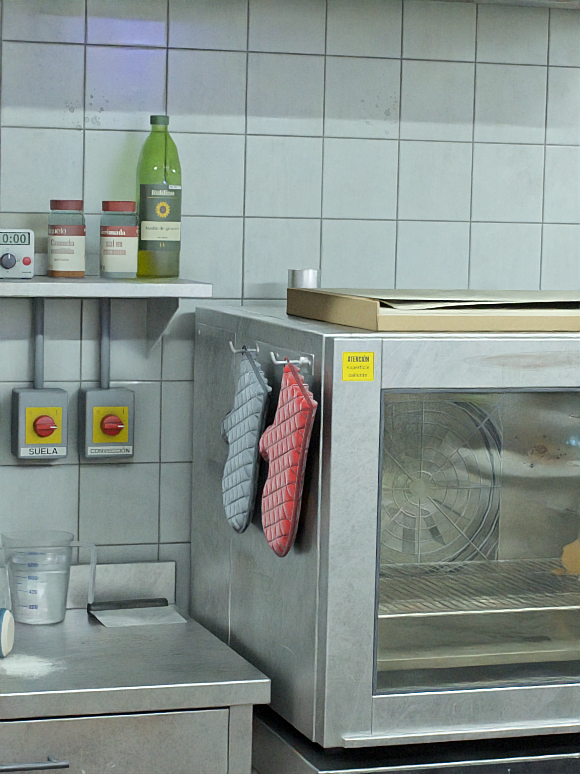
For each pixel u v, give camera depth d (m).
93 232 3.561
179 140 3.593
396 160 3.726
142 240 3.466
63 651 3.255
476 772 3.034
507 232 3.809
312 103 3.663
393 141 3.720
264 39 3.624
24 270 3.348
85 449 3.521
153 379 3.621
